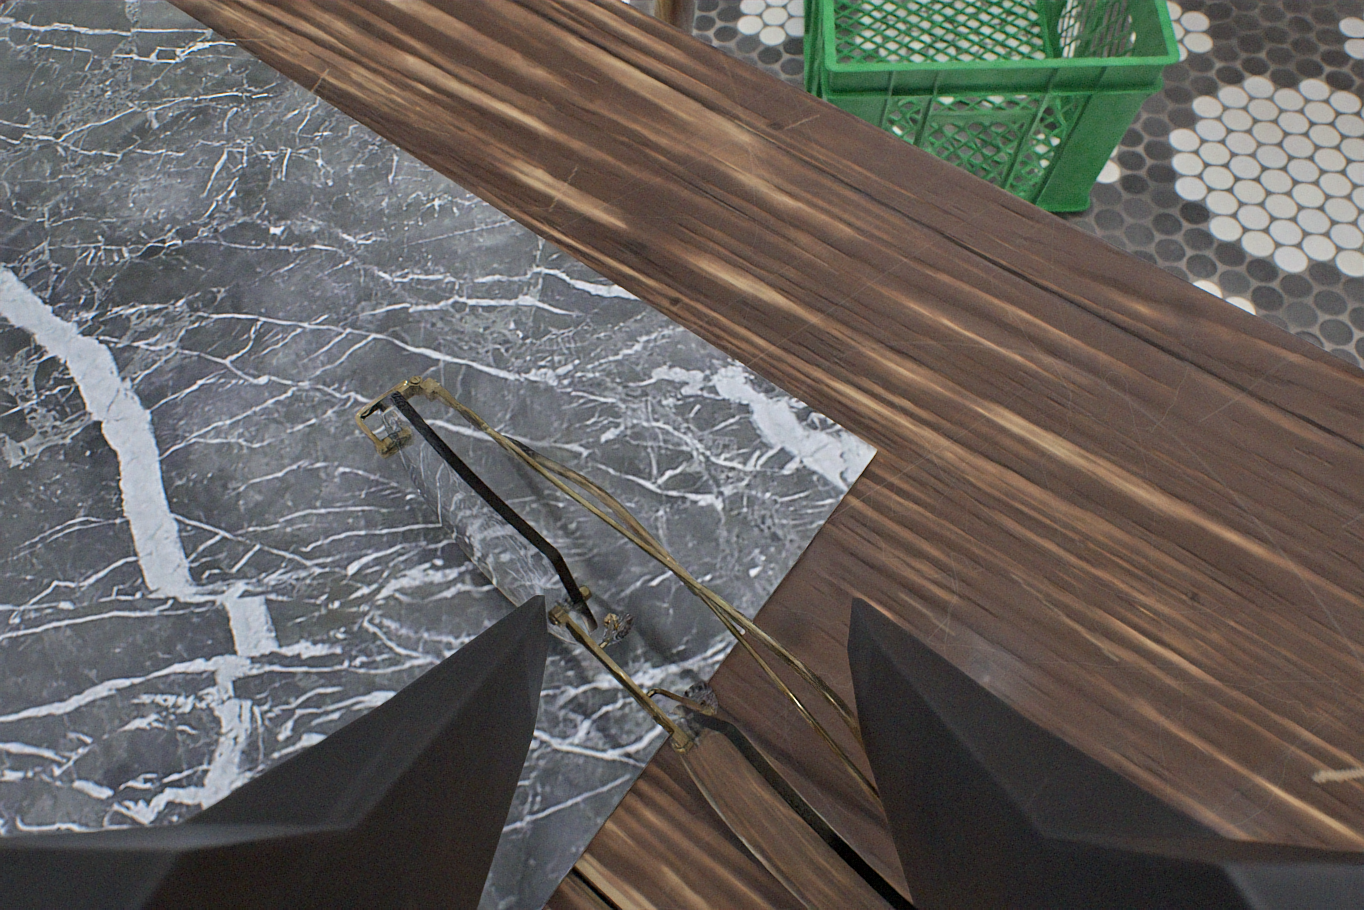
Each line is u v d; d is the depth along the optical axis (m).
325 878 0.065
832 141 0.199
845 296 0.182
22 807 0.147
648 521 0.161
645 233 0.192
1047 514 0.159
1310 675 0.144
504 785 0.105
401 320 0.183
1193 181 1.107
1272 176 1.101
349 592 0.159
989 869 0.078
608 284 0.183
